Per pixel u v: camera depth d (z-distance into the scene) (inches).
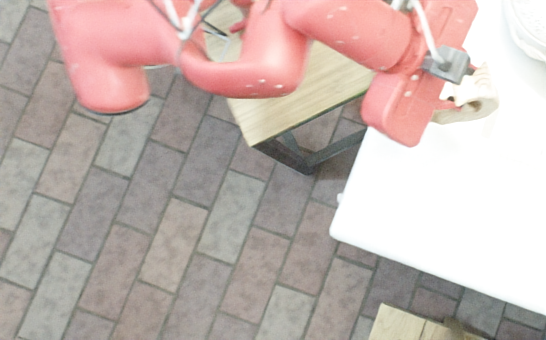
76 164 84.95
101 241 83.33
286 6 31.25
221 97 86.42
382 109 33.79
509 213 50.36
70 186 84.47
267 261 82.86
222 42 59.78
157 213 83.88
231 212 83.89
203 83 33.10
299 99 58.89
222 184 84.62
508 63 52.35
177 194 84.34
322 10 30.49
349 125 85.78
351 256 82.97
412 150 51.18
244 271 82.66
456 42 35.73
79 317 81.73
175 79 86.89
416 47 34.36
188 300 82.07
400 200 50.53
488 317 81.71
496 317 81.71
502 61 52.37
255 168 84.85
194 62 32.56
